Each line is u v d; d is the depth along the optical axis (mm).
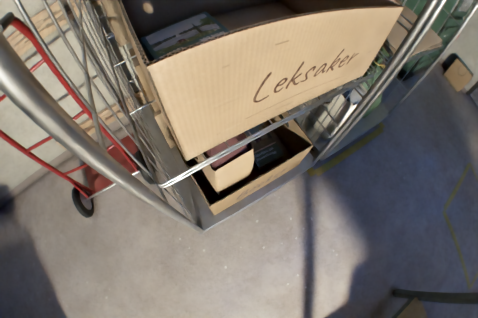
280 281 1081
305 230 1189
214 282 1071
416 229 1181
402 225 1195
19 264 961
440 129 1517
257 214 1218
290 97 410
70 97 942
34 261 996
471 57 1417
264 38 238
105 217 1168
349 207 1242
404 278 1057
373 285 1055
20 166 1011
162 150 1161
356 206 1244
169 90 234
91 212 1103
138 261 1089
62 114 130
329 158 1358
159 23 508
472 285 945
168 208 442
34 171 1142
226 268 1103
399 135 1455
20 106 93
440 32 1093
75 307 927
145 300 1006
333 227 1196
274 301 1038
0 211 1086
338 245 1156
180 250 1128
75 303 938
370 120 1287
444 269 1049
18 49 518
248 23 566
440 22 1002
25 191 1177
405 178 1322
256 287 1067
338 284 1069
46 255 1029
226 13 585
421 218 1210
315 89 436
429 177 1331
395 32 601
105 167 206
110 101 1152
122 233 1141
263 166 1110
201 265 1103
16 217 1093
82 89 957
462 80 1603
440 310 918
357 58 406
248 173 866
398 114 1532
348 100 903
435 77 1809
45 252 1036
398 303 992
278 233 1181
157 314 980
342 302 1025
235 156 695
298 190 1275
